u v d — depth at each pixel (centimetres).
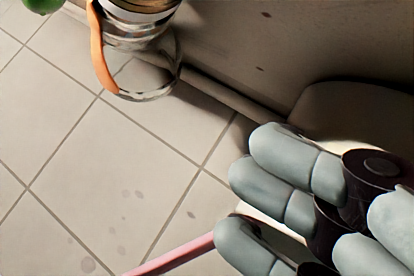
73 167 32.8
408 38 16.6
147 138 32.5
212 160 30.1
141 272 20.7
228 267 26.0
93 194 31.1
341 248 8.9
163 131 32.4
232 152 30.0
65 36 41.0
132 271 21.0
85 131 34.4
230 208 27.9
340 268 8.9
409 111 18.0
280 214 10.2
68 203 31.3
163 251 27.6
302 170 9.0
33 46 41.5
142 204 29.7
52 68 39.2
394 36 17.0
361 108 19.1
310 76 23.3
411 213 7.1
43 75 39.0
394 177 7.8
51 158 33.8
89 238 29.4
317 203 9.7
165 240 27.9
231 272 25.8
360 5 17.0
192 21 27.8
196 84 33.1
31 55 40.9
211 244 20.5
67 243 29.6
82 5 40.7
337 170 8.5
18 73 40.0
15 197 32.8
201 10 25.9
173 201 29.2
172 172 30.4
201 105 32.8
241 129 30.8
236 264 10.8
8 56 41.7
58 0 34.8
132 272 20.9
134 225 29.1
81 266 28.5
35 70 39.6
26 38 42.4
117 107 34.8
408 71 18.0
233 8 23.3
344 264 8.8
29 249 30.2
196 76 33.1
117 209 30.0
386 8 16.2
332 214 9.3
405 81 18.6
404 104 18.2
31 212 31.7
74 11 41.1
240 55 26.9
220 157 30.0
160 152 31.5
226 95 31.5
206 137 31.2
